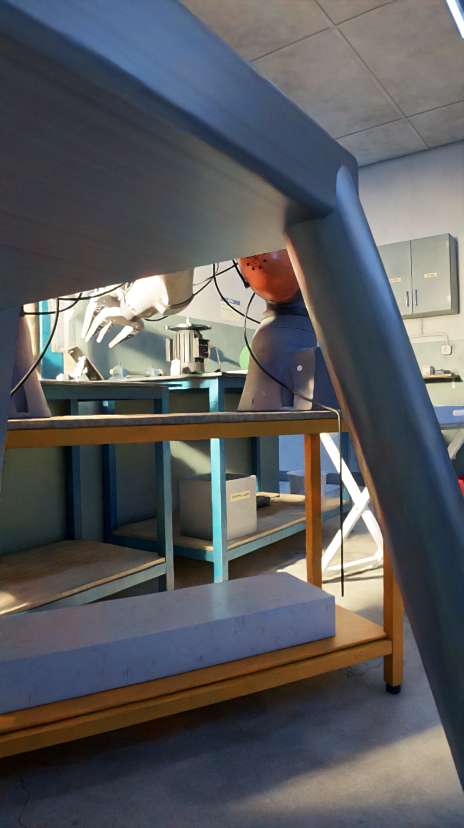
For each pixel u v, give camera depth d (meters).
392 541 0.131
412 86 3.449
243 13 2.762
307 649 1.259
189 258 0.166
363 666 1.475
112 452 2.427
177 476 2.874
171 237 0.145
